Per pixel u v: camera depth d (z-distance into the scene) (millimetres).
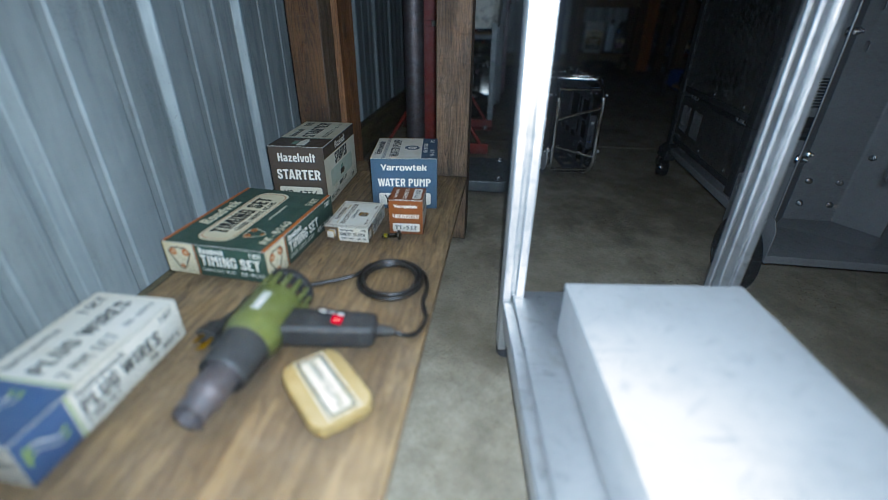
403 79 2849
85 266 716
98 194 722
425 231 933
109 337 535
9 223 589
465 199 1273
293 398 512
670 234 1376
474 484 648
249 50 1119
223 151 1046
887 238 1090
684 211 1534
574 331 619
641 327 580
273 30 1225
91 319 565
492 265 1200
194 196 976
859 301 1066
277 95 1276
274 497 425
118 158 756
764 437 431
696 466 403
